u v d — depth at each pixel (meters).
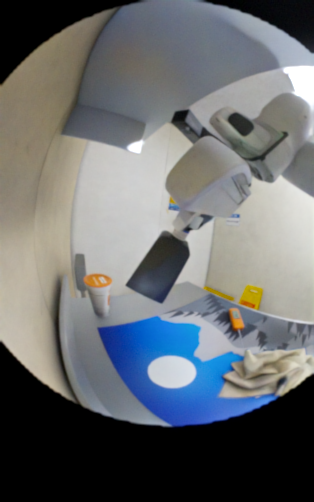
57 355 0.056
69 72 0.062
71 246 0.806
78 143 0.455
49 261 0.222
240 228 1.512
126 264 1.091
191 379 0.108
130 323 0.296
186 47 0.079
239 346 0.195
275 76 0.357
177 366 0.152
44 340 0.053
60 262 0.371
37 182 0.134
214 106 0.962
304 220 0.883
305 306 0.618
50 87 0.051
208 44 0.066
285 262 0.993
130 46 0.072
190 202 0.112
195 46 0.075
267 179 0.160
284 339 0.149
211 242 1.829
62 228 0.447
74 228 0.826
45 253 0.196
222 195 0.145
